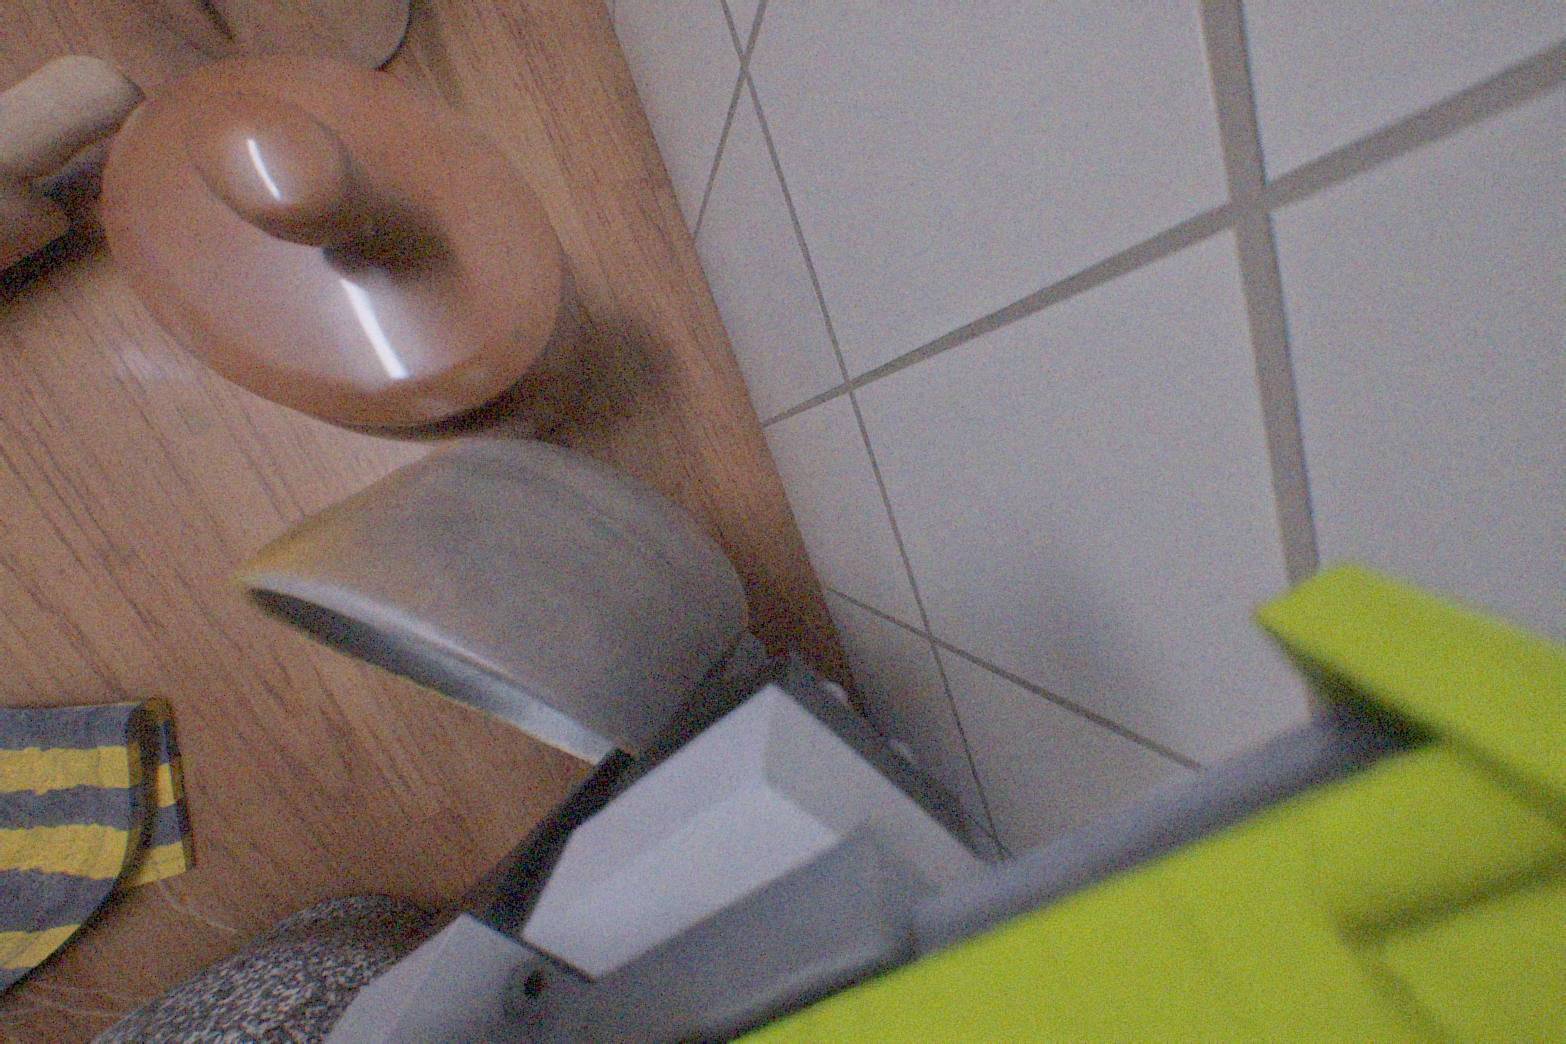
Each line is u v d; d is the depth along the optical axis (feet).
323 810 0.635
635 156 0.747
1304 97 0.165
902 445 0.471
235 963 0.499
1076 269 0.256
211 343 0.330
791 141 0.437
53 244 0.520
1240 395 0.214
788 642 0.892
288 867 0.623
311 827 0.631
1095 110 0.220
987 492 0.388
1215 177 0.193
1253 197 0.186
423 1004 0.187
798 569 0.893
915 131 0.313
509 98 0.678
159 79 0.545
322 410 0.360
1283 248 0.184
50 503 0.528
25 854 0.514
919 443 0.444
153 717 0.558
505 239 0.388
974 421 0.369
